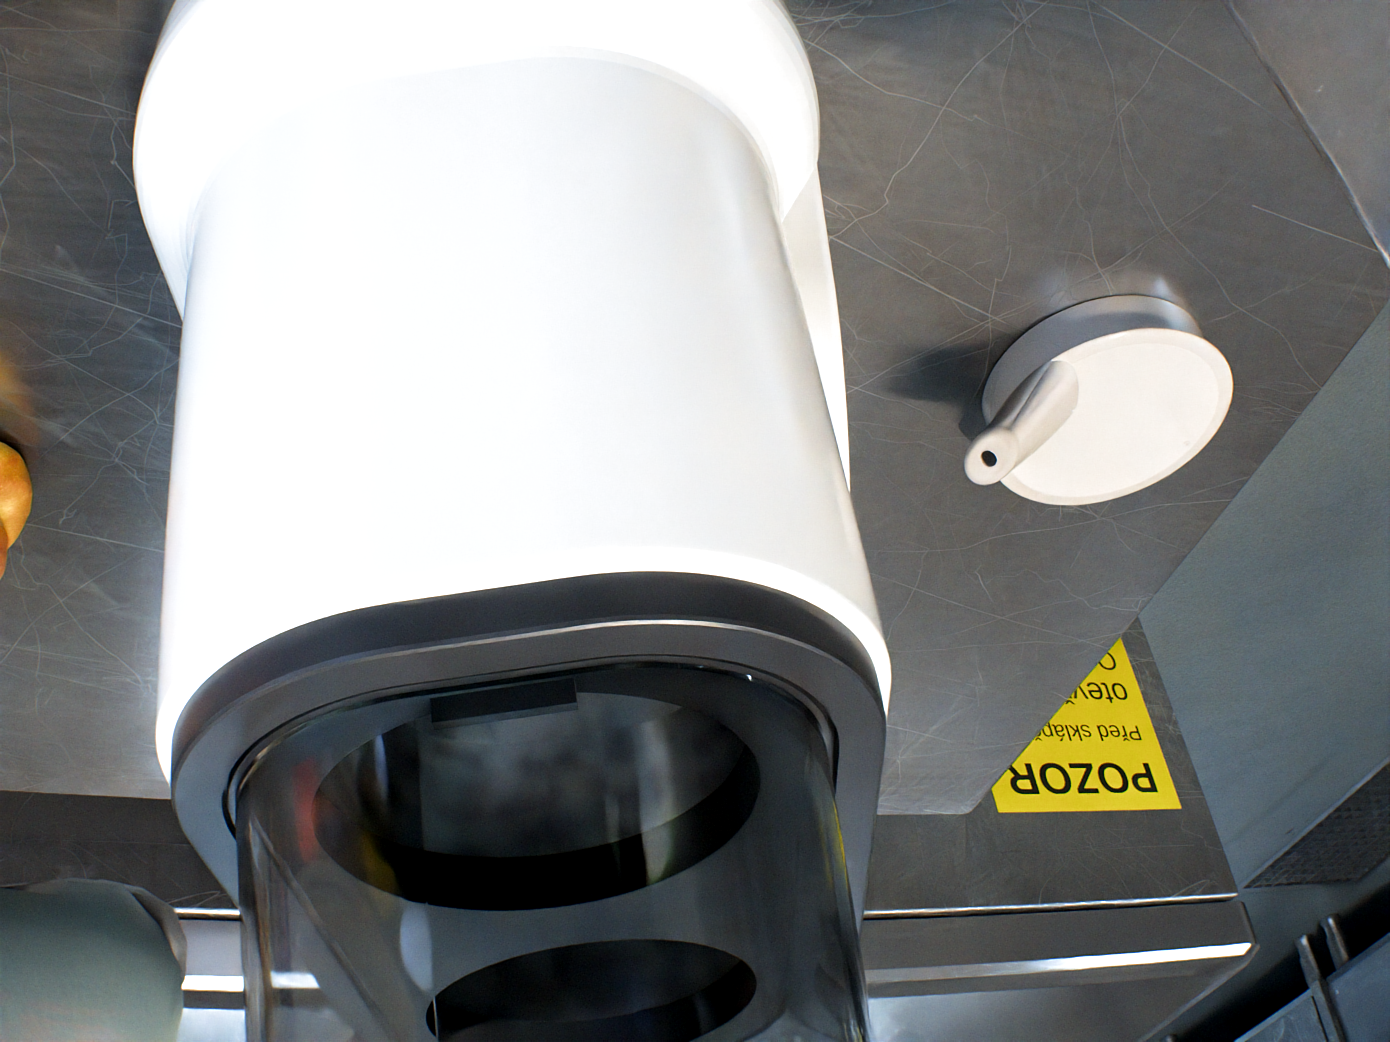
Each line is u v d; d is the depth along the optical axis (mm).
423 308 228
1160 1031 4004
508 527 202
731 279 246
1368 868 3289
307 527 206
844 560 224
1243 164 398
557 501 205
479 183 246
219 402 232
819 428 243
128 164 344
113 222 356
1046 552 530
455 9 270
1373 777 2876
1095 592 556
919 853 742
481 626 196
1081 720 831
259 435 220
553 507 204
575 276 232
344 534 203
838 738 230
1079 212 404
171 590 223
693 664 206
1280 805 2879
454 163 249
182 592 217
